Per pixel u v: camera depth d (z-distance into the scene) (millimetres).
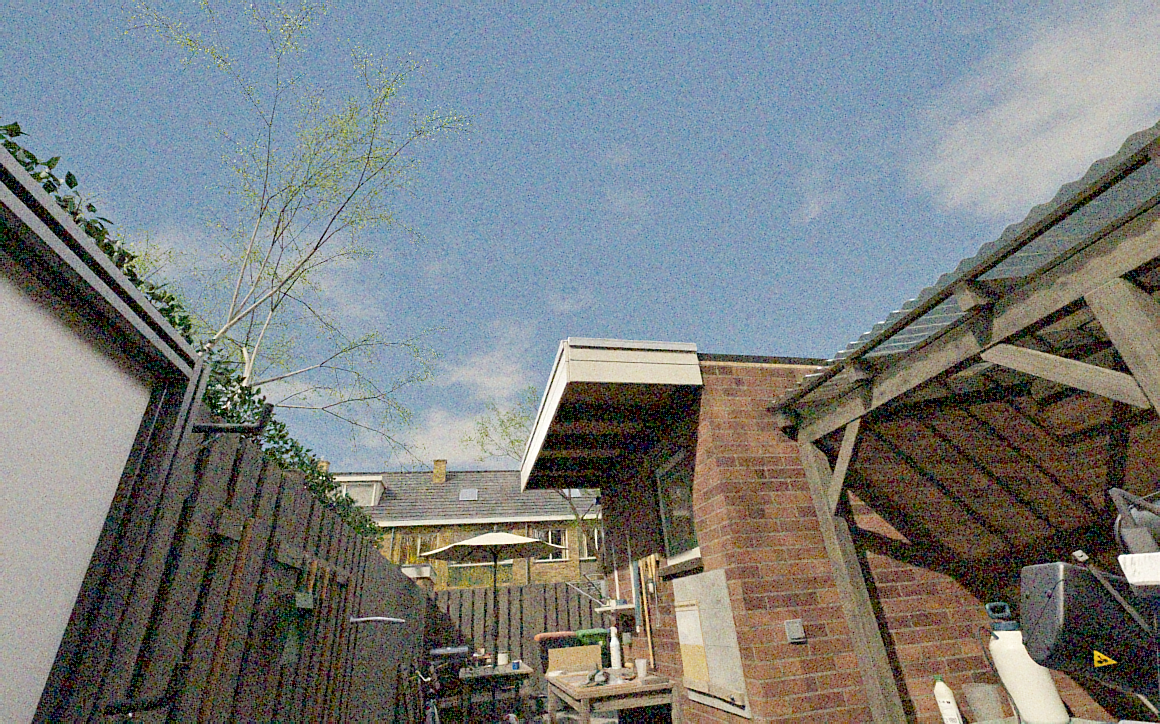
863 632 2052
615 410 3000
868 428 2665
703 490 2488
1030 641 358
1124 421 2656
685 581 2629
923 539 2423
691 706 2536
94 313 515
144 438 612
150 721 1116
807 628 2098
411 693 6554
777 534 2265
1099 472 2755
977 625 2276
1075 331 2499
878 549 2343
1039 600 356
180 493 1200
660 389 2875
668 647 2851
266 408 1154
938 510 2520
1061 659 328
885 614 2202
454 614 8118
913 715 2029
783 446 2493
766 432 2509
